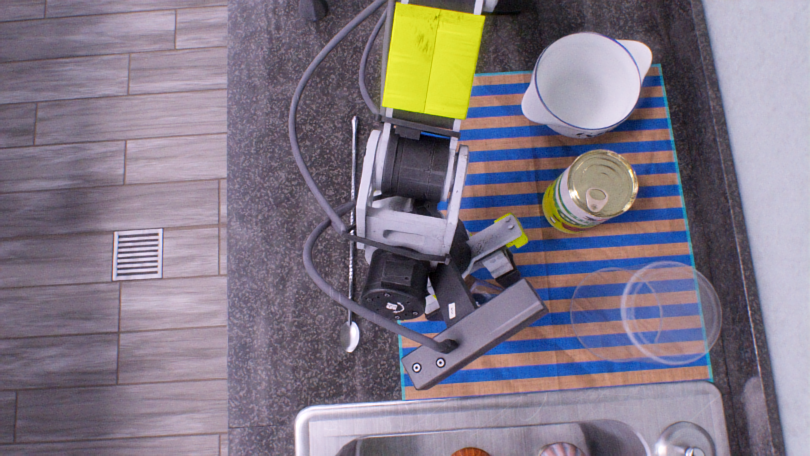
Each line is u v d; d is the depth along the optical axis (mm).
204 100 1648
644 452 608
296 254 648
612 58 650
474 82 687
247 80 691
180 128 1631
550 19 706
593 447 752
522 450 763
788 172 527
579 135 626
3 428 1465
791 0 506
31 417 1470
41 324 1519
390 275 423
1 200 1590
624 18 706
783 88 526
